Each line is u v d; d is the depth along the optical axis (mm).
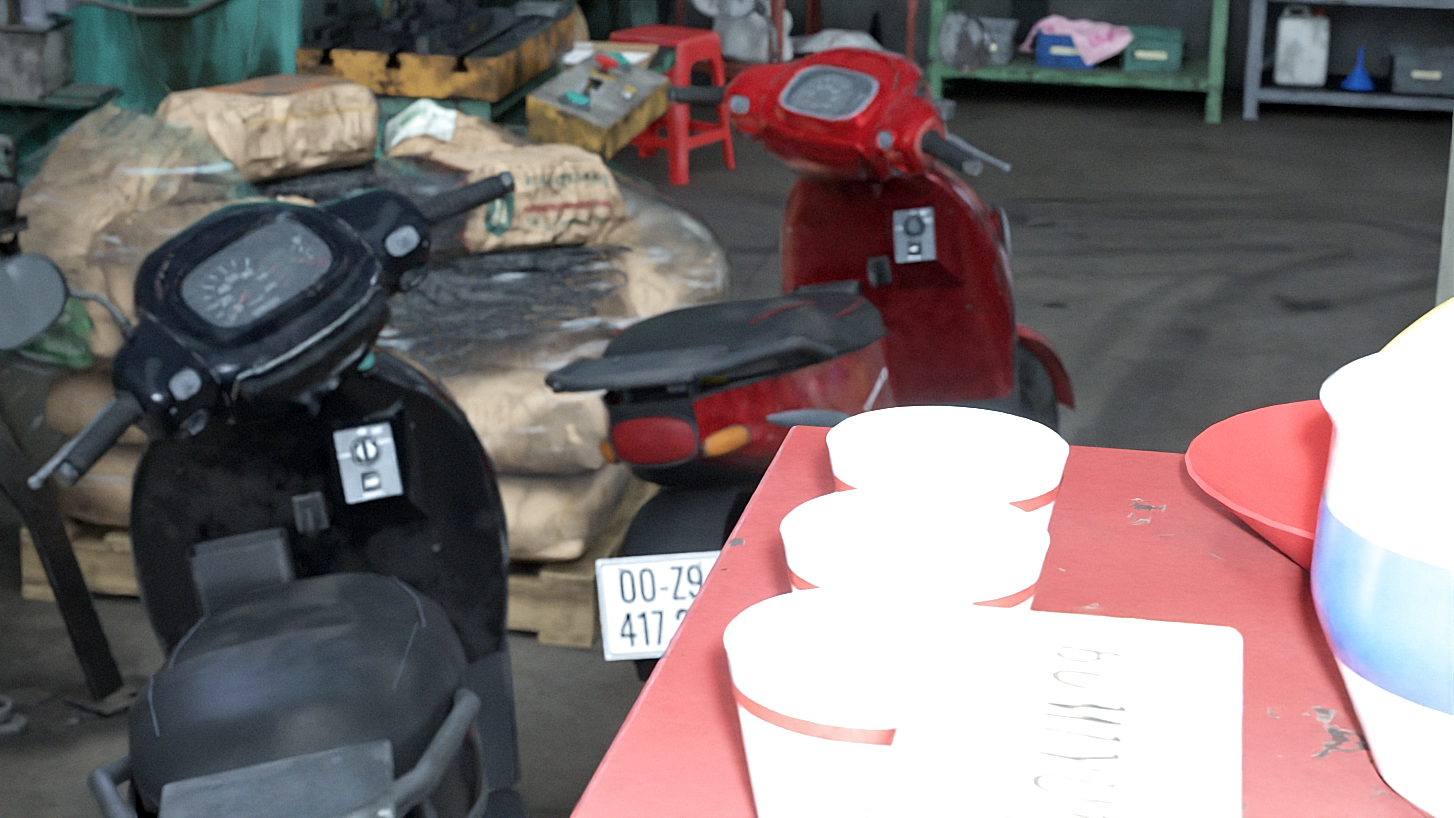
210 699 2690
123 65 6784
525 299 5187
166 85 6777
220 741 2614
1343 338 7474
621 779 566
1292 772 578
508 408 5105
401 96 6651
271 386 3422
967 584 555
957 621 457
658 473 4012
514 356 5455
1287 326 7584
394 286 3575
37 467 6101
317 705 2640
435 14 6890
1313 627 661
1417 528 524
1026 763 402
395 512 3666
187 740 2627
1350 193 9341
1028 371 5459
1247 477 727
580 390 3867
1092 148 9998
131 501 3705
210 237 3530
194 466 3617
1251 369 7145
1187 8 11159
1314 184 9472
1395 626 530
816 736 498
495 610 3784
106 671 4824
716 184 9219
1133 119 10585
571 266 5254
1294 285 8047
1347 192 9356
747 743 516
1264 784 572
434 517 3714
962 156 4670
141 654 5055
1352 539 540
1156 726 416
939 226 4960
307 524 3616
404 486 3628
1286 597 680
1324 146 10150
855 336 4343
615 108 6787
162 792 2547
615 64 7028
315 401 3559
